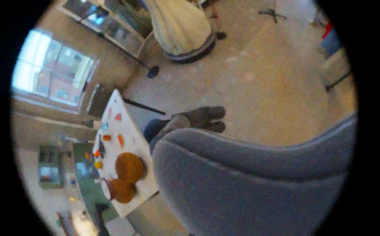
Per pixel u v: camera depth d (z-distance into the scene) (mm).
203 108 99
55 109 980
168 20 744
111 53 1383
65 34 479
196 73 1234
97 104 1636
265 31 839
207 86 1139
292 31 595
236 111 952
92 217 834
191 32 866
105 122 700
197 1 1134
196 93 1188
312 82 508
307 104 555
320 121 432
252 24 939
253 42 927
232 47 1059
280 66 748
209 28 963
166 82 1435
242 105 931
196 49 1105
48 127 918
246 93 926
